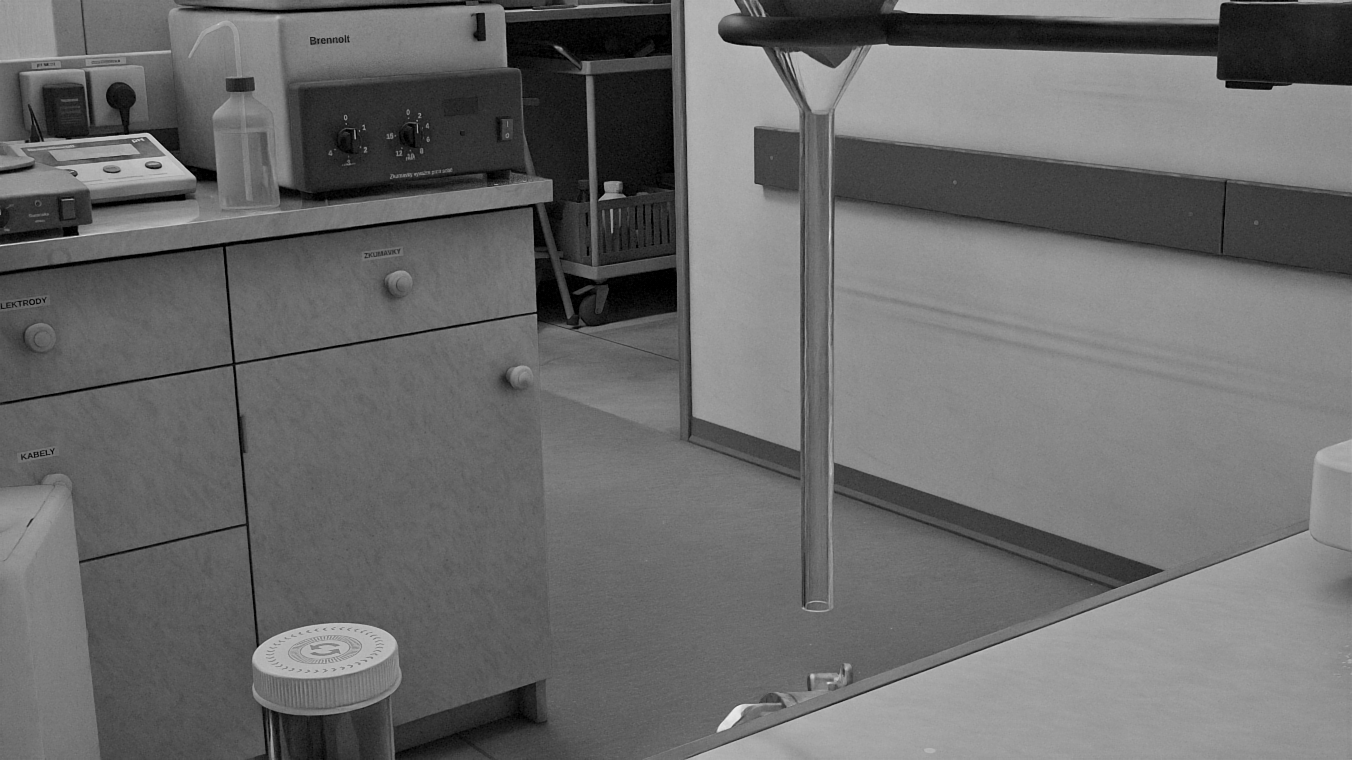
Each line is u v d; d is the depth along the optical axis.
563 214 5.257
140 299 2.105
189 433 2.174
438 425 2.391
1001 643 0.823
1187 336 2.890
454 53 2.369
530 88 5.473
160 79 2.570
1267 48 0.393
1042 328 3.138
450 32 2.360
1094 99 2.962
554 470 3.844
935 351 3.363
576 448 4.005
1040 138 3.069
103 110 2.485
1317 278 2.680
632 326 5.232
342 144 2.239
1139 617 0.850
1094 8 2.930
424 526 2.407
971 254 3.246
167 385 2.146
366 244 2.275
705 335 3.936
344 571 2.344
